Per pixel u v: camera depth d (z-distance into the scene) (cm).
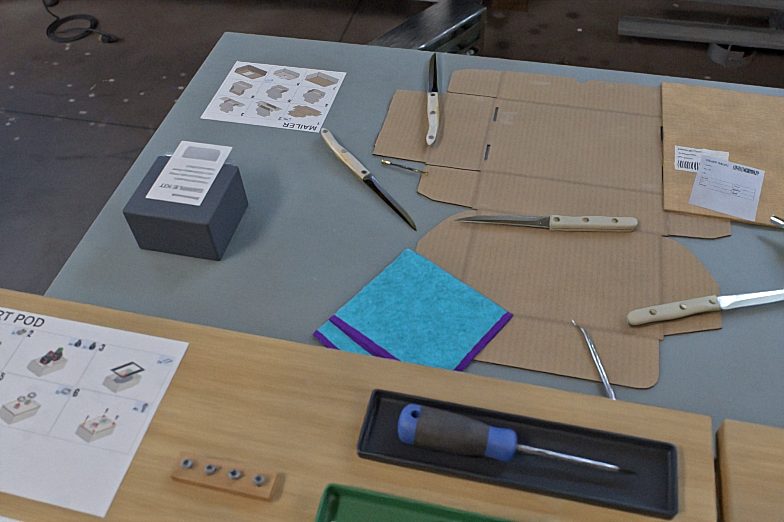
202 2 288.0
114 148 229.7
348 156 102.7
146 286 90.4
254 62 122.1
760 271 88.2
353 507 58.3
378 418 63.5
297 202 99.3
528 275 88.8
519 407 64.0
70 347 70.1
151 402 65.7
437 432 59.1
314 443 62.5
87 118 240.7
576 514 57.5
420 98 113.2
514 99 112.1
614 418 62.9
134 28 277.2
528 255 91.0
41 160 227.3
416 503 56.7
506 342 82.5
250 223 97.0
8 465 62.1
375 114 111.4
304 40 126.0
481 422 60.4
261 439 62.9
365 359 68.0
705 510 57.2
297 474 60.7
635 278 87.9
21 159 228.1
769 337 81.8
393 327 83.7
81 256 94.2
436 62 120.0
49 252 200.9
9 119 242.3
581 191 98.1
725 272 88.3
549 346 81.9
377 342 82.4
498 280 88.5
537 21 269.0
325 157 105.3
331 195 99.9
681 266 88.8
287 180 102.3
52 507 59.5
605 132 106.1
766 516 56.7
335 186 101.1
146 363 68.5
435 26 222.9
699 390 77.7
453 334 82.4
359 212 97.6
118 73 257.4
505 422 62.7
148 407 65.4
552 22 268.2
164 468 61.5
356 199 99.2
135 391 66.5
